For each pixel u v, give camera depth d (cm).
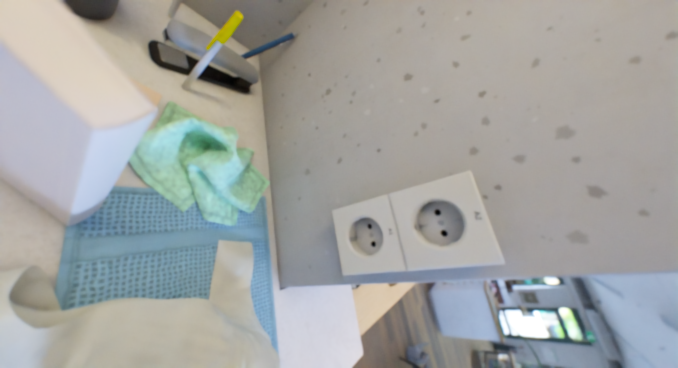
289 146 36.4
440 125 22.3
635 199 14.3
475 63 21.1
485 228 15.7
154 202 23.4
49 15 7.4
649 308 398.7
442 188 17.7
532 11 18.9
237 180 31.7
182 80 30.4
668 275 320.7
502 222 18.3
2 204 16.1
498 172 18.9
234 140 26.6
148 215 22.6
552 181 16.8
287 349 31.1
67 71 7.4
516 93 18.8
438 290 368.4
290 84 38.4
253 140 37.7
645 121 14.5
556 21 17.8
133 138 9.9
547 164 17.1
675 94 13.9
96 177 11.3
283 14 38.9
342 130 30.0
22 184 15.3
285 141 37.2
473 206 16.3
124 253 20.3
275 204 36.7
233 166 26.6
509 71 19.3
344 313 43.3
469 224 16.3
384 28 27.9
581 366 684.3
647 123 14.4
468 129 20.7
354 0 31.7
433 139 22.5
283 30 41.8
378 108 27.0
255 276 30.2
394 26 27.1
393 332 244.0
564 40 17.4
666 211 13.5
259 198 34.2
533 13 18.8
